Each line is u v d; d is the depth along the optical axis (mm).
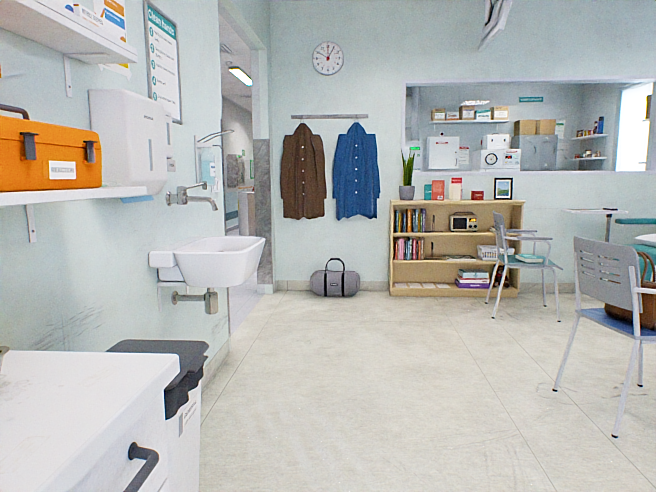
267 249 4521
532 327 3540
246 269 1973
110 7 1590
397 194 4556
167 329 2078
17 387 547
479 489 1714
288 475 1800
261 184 4432
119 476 528
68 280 1369
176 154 2171
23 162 833
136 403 526
